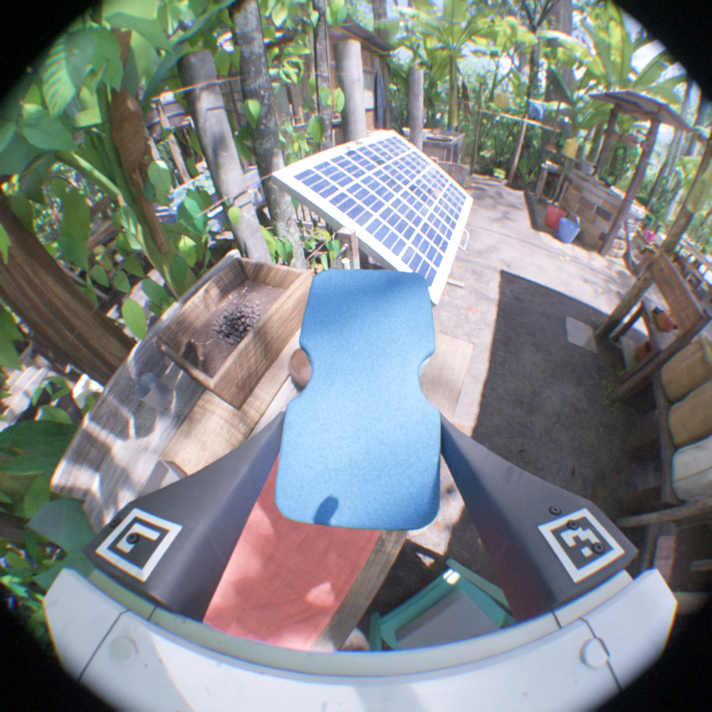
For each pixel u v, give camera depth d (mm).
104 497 310
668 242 590
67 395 1401
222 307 552
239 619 210
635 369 957
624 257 1991
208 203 837
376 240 647
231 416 423
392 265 644
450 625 458
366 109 2768
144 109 319
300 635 201
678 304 522
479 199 2735
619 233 1682
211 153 555
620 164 1990
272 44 1347
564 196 2170
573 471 882
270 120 670
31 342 735
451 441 92
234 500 60
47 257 269
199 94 386
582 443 955
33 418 1240
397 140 996
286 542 293
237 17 273
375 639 444
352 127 1080
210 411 431
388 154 881
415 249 717
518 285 1686
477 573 713
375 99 2815
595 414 1028
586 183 1675
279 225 1065
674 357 633
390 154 890
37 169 149
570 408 1083
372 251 637
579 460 908
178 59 275
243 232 807
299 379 384
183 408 437
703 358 417
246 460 76
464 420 1143
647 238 1514
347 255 630
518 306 1556
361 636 593
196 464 369
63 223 336
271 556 279
